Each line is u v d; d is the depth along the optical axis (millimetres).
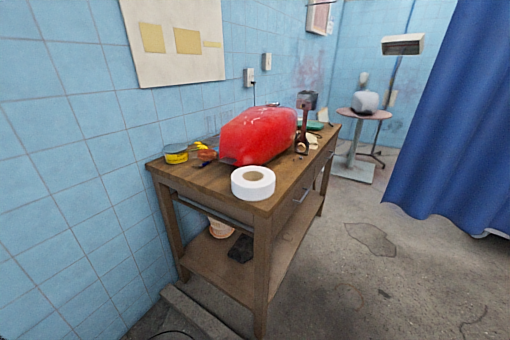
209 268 1164
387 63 3053
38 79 589
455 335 1077
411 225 1804
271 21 1533
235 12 1191
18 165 597
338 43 3274
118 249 933
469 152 1333
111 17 698
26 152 604
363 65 3217
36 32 563
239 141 763
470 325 1118
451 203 1494
